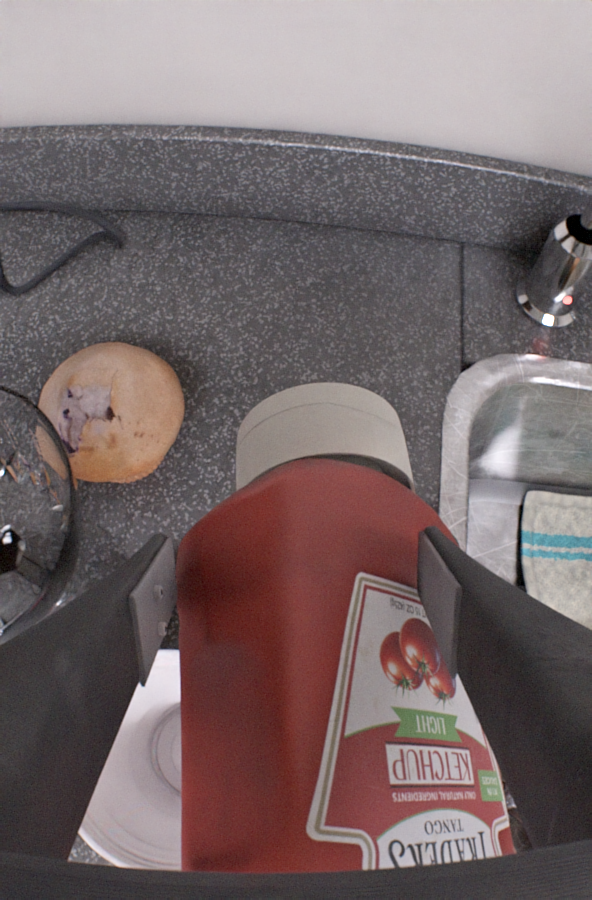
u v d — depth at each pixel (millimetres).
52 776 65
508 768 77
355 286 464
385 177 432
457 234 475
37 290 459
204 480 404
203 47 362
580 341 451
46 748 65
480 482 589
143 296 457
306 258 473
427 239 484
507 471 573
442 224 468
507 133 397
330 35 347
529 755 70
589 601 557
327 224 487
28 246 477
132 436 346
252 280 464
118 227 484
